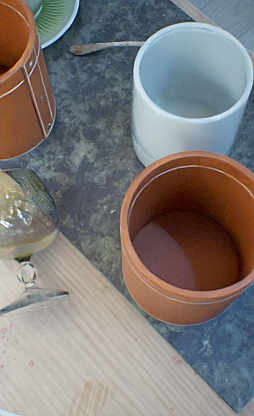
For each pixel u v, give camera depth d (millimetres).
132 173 566
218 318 514
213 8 1758
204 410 489
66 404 491
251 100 596
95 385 496
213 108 581
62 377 499
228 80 526
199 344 505
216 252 528
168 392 494
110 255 535
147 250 529
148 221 539
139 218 500
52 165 569
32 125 538
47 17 625
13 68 455
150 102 453
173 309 442
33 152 575
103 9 640
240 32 1725
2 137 526
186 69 546
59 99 597
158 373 500
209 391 494
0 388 496
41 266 535
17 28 528
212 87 558
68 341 510
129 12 638
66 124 586
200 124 448
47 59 615
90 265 536
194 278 519
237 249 526
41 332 513
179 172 453
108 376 499
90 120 588
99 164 570
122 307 521
